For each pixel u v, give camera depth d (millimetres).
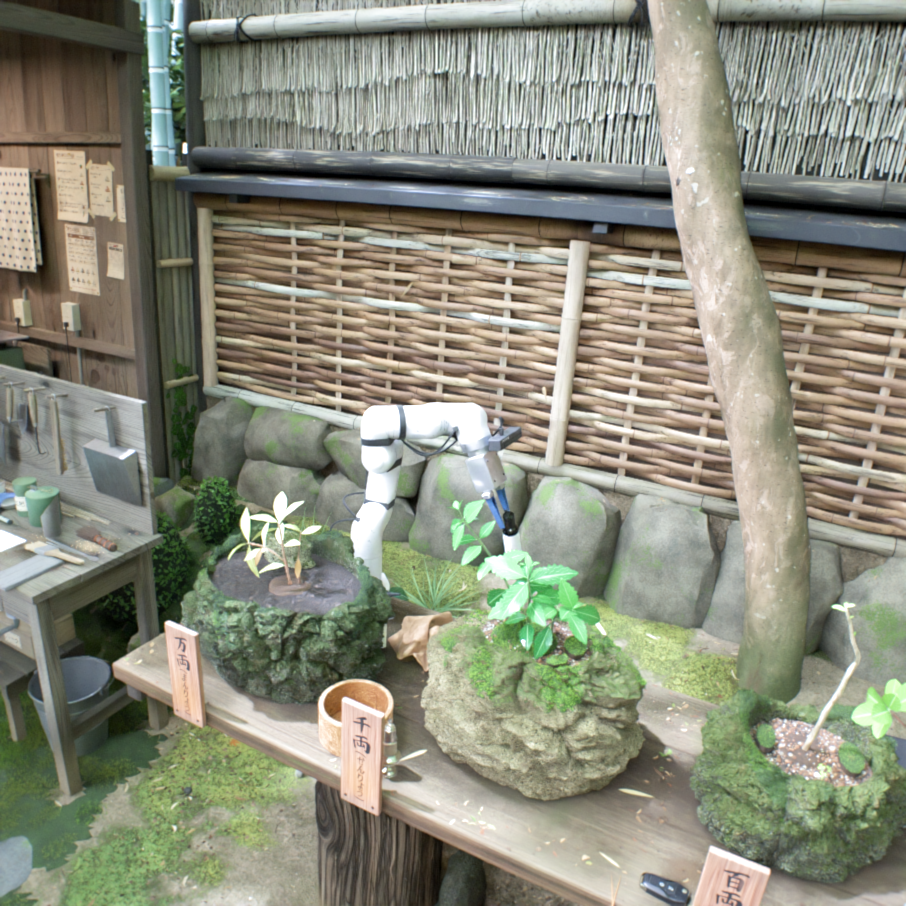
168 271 3123
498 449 1631
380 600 1581
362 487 2922
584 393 2584
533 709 1297
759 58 2028
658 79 1828
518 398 2663
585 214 2230
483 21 2318
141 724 2398
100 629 2839
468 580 2693
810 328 2159
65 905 1761
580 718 1305
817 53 1968
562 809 1329
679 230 1896
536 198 2303
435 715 1406
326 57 2672
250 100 2877
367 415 1724
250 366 3242
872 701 1178
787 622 2015
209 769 2241
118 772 2189
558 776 1321
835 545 2238
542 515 2583
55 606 1936
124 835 1979
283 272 3053
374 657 1586
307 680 1500
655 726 1562
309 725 1499
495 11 2280
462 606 2622
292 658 1501
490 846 1242
